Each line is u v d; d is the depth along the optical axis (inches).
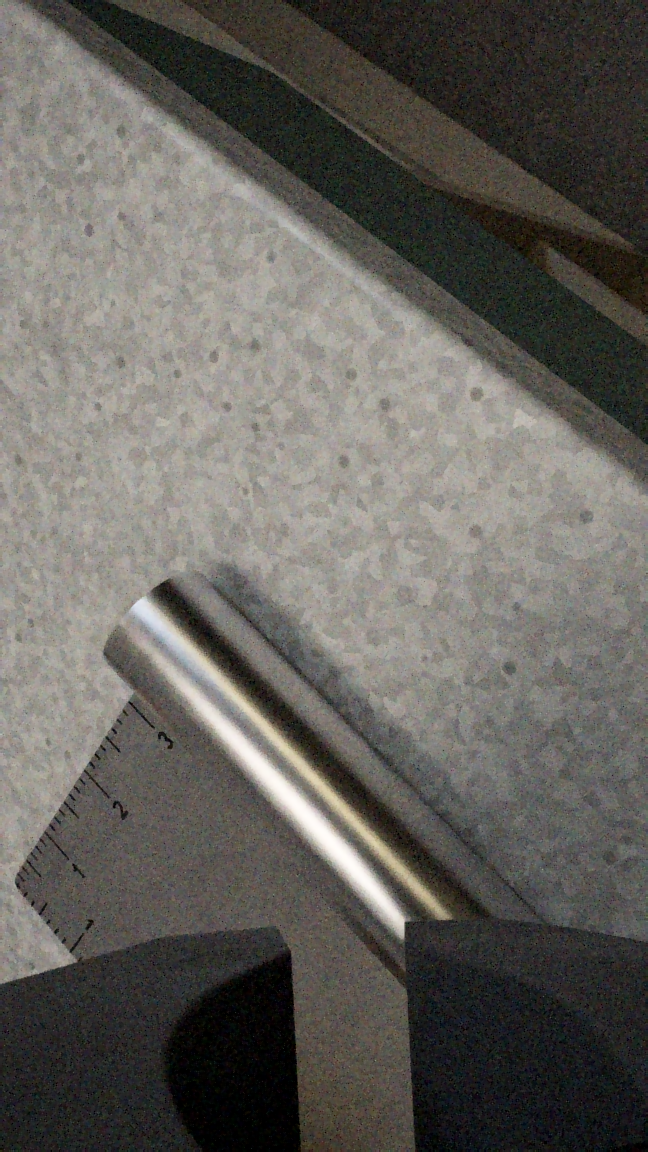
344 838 6.38
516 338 8.01
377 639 7.02
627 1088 2.13
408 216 9.92
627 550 5.96
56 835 9.29
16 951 10.17
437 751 6.98
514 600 6.41
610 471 5.93
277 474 7.12
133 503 7.90
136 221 7.24
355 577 6.99
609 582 6.06
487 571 6.46
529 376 6.46
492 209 20.72
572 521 6.09
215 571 7.63
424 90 40.25
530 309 9.43
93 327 7.68
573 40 36.96
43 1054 2.36
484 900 6.31
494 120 39.11
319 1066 8.23
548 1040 2.71
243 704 6.64
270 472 7.15
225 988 2.96
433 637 6.78
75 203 7.49
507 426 6.16
